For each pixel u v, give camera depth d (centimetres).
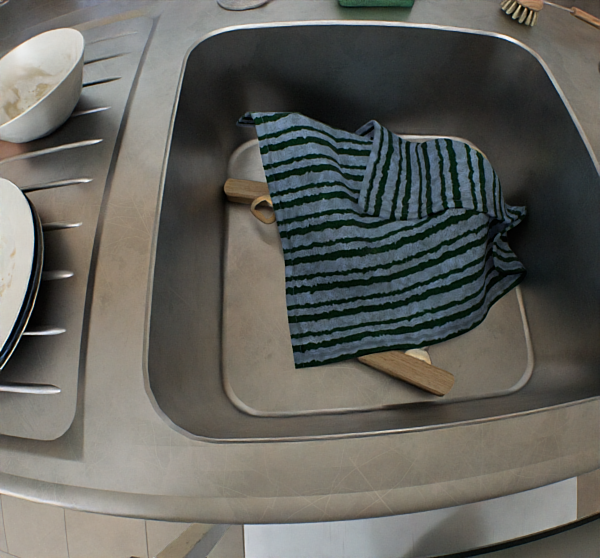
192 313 33.6
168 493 20.8
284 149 40.8
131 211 27.5
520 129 41.2
